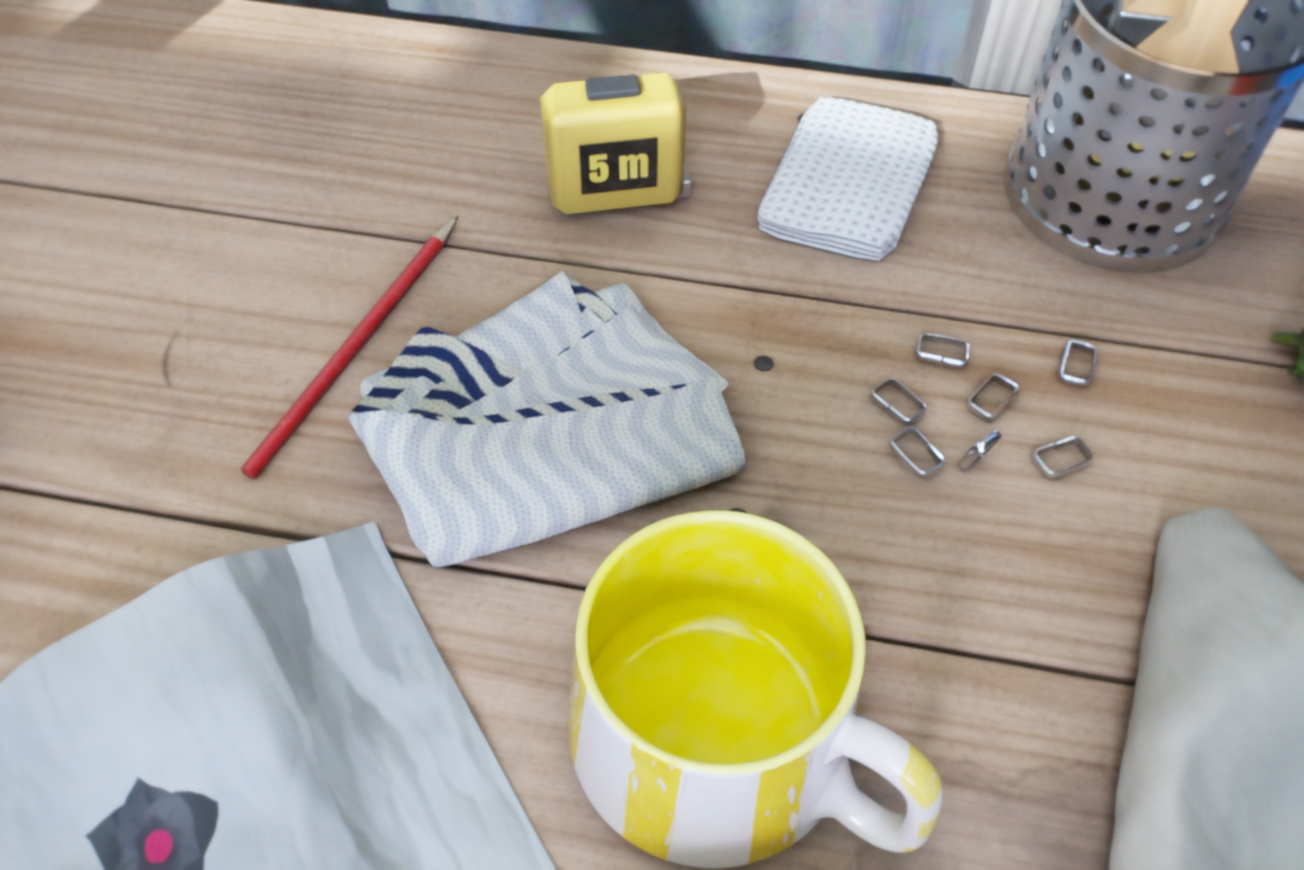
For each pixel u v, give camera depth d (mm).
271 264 549
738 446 472
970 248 558
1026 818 402
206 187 580
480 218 568
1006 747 417
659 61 639
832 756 350
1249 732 385
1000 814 403
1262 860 390
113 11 662
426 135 603
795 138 592
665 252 556
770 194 563
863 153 579
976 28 656
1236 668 386
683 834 364
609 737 344
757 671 426
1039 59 631
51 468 483
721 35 762
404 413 453
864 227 547
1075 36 492
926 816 343
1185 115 477
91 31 651
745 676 425
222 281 543
